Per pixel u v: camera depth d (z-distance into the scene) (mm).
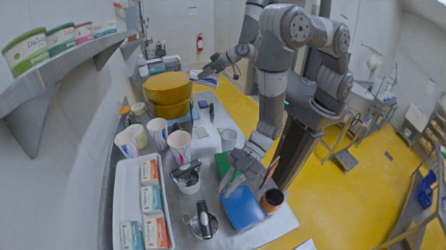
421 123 1189
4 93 62
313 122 450
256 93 2977
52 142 289
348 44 233
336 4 881
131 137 625
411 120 1474
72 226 276
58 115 329
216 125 831
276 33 220
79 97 465
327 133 2061
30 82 79
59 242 199
